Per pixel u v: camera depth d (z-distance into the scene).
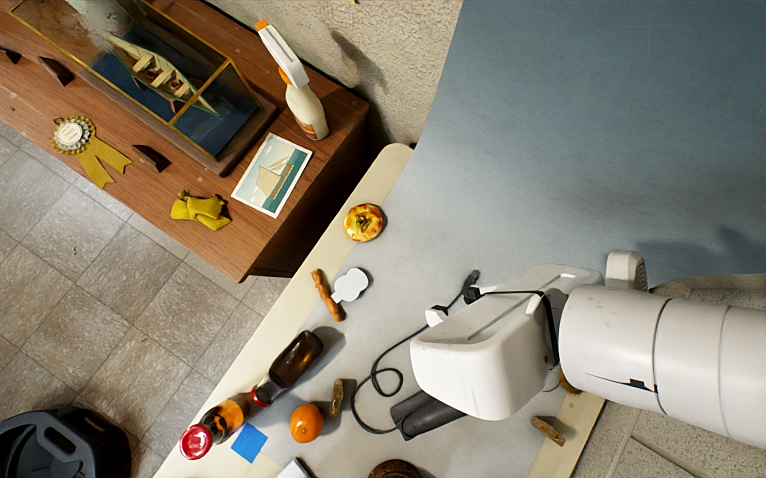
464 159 0.615
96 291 1.370
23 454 1.246
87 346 1.328
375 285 0.674
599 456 0.606
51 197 1.442
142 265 1.396
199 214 0.627
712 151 0.331
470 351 0.215
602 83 0.336
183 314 1.362
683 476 0.468
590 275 0.306
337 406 0.597
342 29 0.556
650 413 0.566
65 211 1.431
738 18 0.233
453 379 0.224
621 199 0.476
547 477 0.615
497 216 0.658
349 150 0.791
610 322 0.206
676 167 0.373
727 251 0.444
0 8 0.719
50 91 0.684
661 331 0.188
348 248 0.688
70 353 1.321
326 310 0.661
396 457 0.613
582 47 0.315
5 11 0.717
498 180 0.609
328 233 0.693
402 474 0.581
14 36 0.706
